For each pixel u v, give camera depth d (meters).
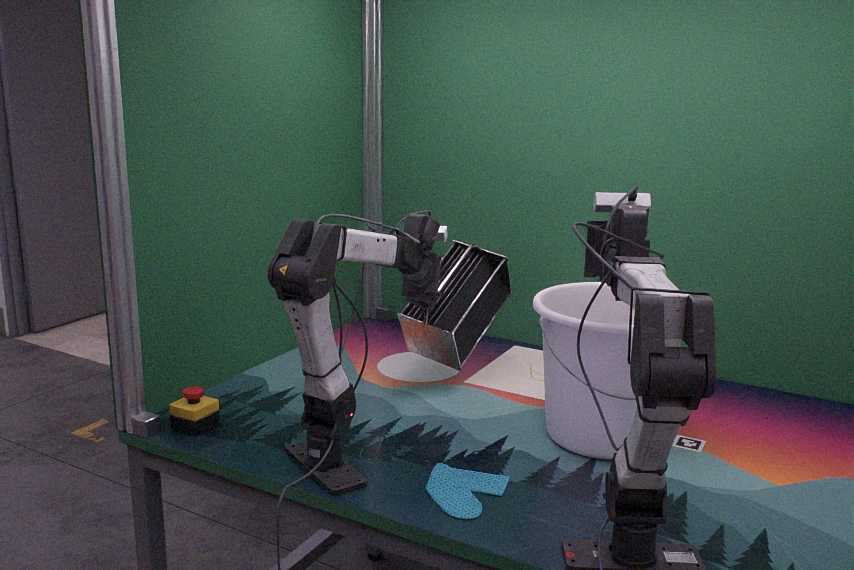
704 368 0.976
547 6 1.924
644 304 0.993
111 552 2.527
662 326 0.987
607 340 1.422
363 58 2.155
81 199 4.669
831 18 1.644
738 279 1.842
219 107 1.725
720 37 1.753
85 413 3.517
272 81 1.860
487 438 1.591
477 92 2.058
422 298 1.663
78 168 4.623
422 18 2.090
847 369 1.769
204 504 2.809
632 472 1.123
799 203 1.746
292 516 1.427
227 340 1.847
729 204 1.817
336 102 2.085
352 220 2.222
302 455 1.488
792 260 1.777
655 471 1.113
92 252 4.786
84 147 4.640
